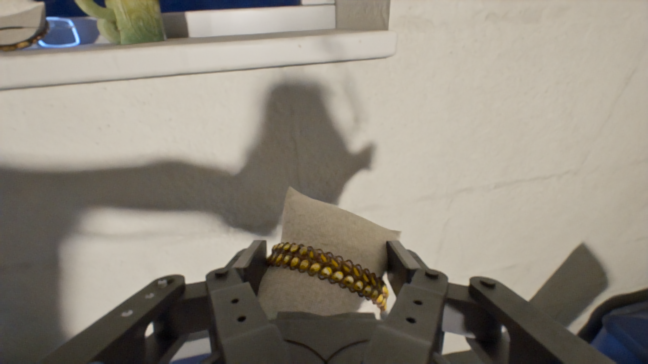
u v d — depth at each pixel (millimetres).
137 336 73
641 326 626
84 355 61
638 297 767
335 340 67
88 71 192
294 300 115
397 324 64
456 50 269
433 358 61
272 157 291
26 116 224
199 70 207
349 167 319
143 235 311
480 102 307
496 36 270
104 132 243
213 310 71
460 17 253
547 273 571
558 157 384
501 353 85
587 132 369
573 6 269
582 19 279
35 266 304
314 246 126
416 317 67
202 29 386
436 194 374
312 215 139
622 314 700
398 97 283
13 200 259
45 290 325
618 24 290
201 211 310
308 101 266
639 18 291
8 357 374
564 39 287
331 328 71
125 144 252
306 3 396
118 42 259
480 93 301
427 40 258
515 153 362
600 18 282
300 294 115
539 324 71
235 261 123
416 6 240
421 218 394
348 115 283
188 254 340
